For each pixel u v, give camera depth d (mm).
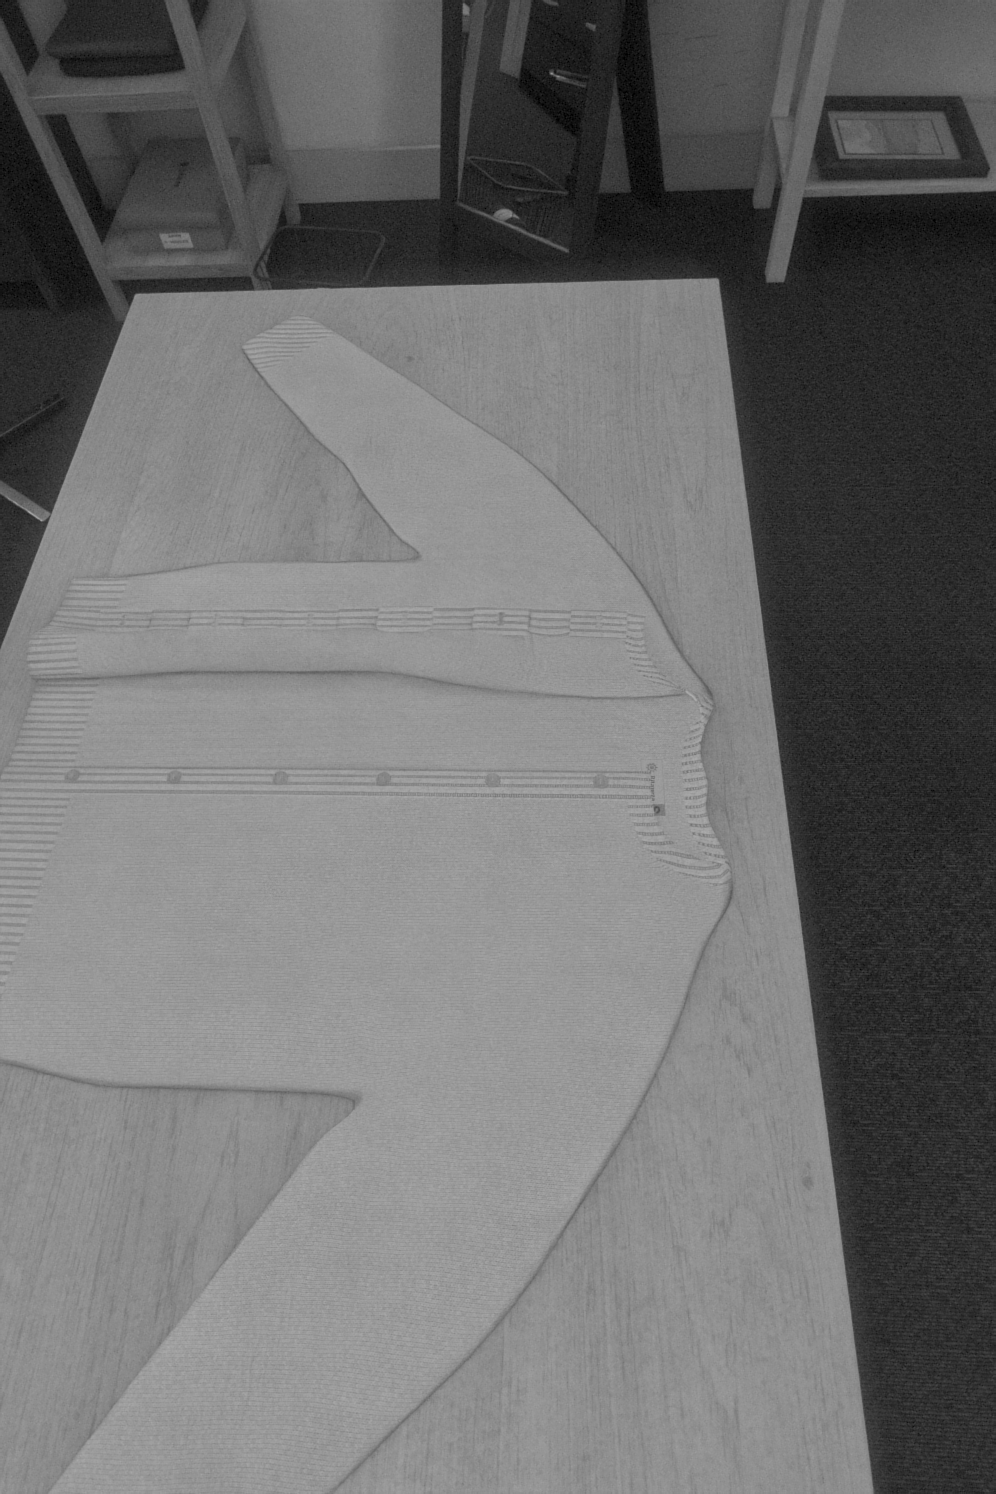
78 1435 541
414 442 937
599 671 783
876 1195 1246
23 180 2156
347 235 2426
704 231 2354
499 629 809
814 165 2092
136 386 1011
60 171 1984
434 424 950
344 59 2225
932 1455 1105
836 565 1790
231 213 2049
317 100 2305
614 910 679
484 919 680
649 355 992
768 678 779
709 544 856
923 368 2056
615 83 2249
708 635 804
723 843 706
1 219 2121
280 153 2309
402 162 2410
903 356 2079
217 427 971
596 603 822
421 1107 617
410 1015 648
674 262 2296
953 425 1963
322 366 1005
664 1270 567
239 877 707
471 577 846
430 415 957
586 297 1048
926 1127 1285
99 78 1885
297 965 670
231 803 740
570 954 664
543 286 1062
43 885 713
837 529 1836
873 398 2017
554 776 737
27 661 796
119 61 1857
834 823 1520
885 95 2250
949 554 1789
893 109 2154
